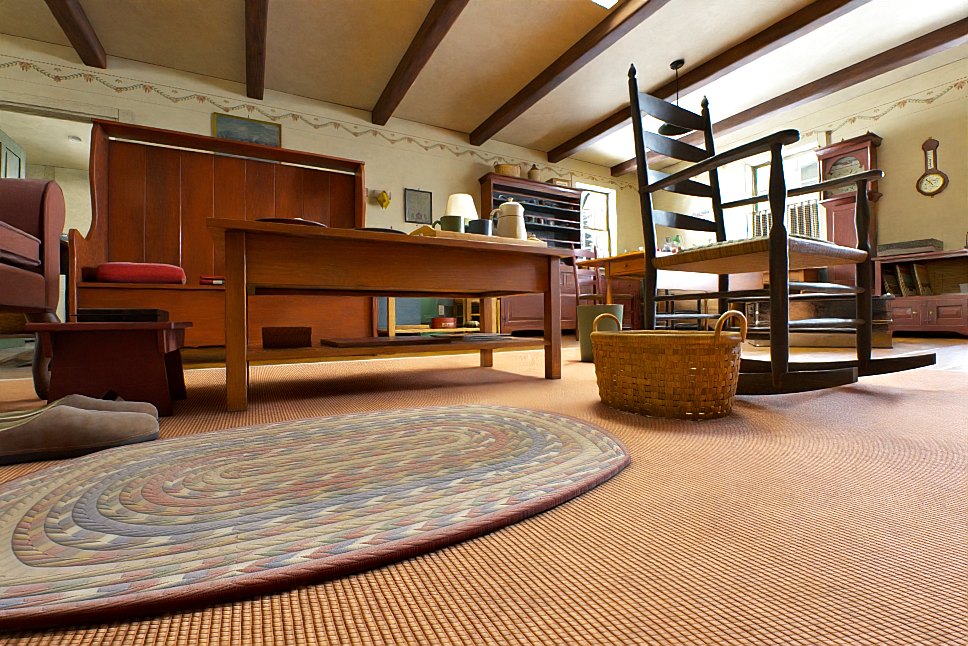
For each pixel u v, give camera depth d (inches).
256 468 22.61
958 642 9.98
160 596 11.84
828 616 11.18
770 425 31.51
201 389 52.38
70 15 113.21
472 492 19.25
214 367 80.81
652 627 11.04
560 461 23.30
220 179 105.41
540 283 57.39
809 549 14.53
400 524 16.25
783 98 171.57
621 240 261.60
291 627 11.19
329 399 44.94
